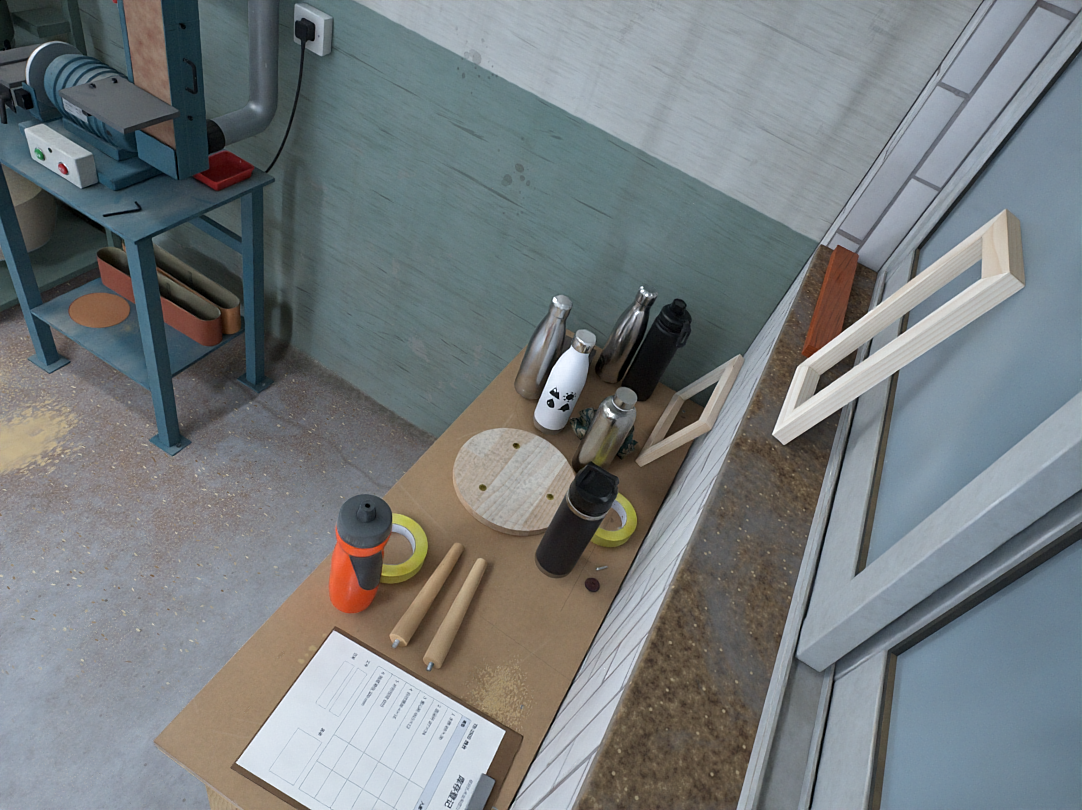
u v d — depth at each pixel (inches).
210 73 74.03
